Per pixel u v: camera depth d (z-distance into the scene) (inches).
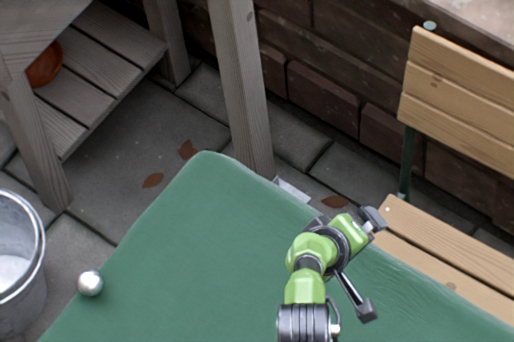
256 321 88.29
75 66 127.07
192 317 88.77
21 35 106.94
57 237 126.13
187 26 133.52
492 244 122.36
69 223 126.79
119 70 126.45
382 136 123.73
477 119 94.24
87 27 129.27
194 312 88.94
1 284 123.91
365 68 117.56
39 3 106.75
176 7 125.48
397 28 109.96
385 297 88.39
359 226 76.61
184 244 91.55
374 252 89.39
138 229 92.08
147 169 129.13
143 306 89.45
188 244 91.52
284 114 131.09
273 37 124.18
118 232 125.91
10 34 105.67
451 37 105.10
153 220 92.41
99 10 130.19
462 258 102.42
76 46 128.23
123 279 90.45
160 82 134.14
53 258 125.05
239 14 100.07
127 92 127.68
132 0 137.34
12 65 107.99
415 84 95.69
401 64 113.16
